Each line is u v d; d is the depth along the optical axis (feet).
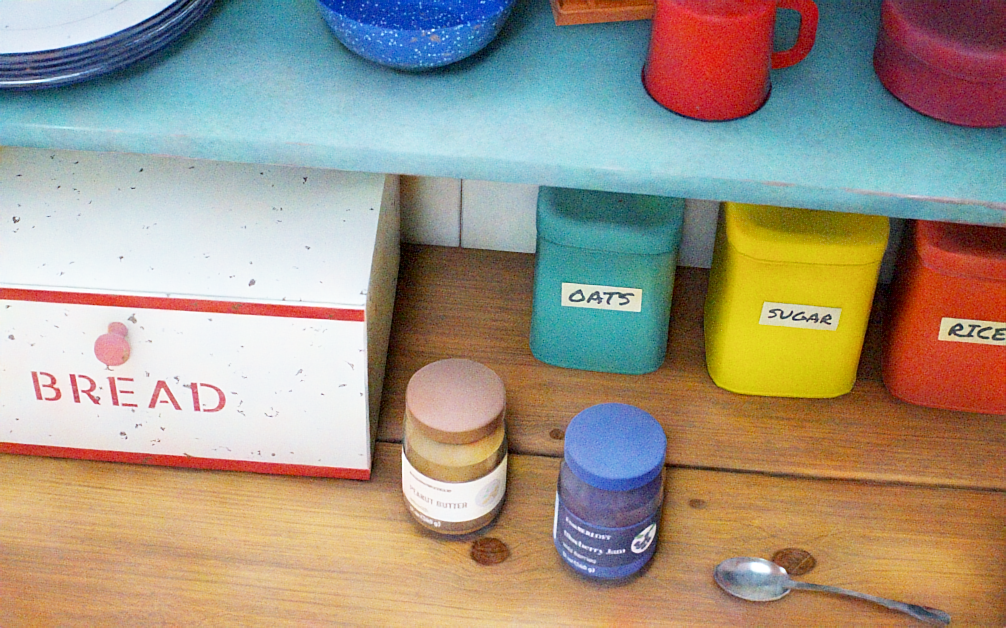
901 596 4.416
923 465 4.724
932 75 3.938
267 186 4.490
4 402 4.487
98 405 4.474
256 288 4.233
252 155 3.894
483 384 4.321
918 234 4.567
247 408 4.451
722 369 4.857
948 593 4.425
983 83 3.902
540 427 4.779
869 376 4.949
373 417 4.609
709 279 5.035
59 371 4.397
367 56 3.950
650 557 4.409
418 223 5.211
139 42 3.936
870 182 3.839
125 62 3.940
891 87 4.057
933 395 4.842
